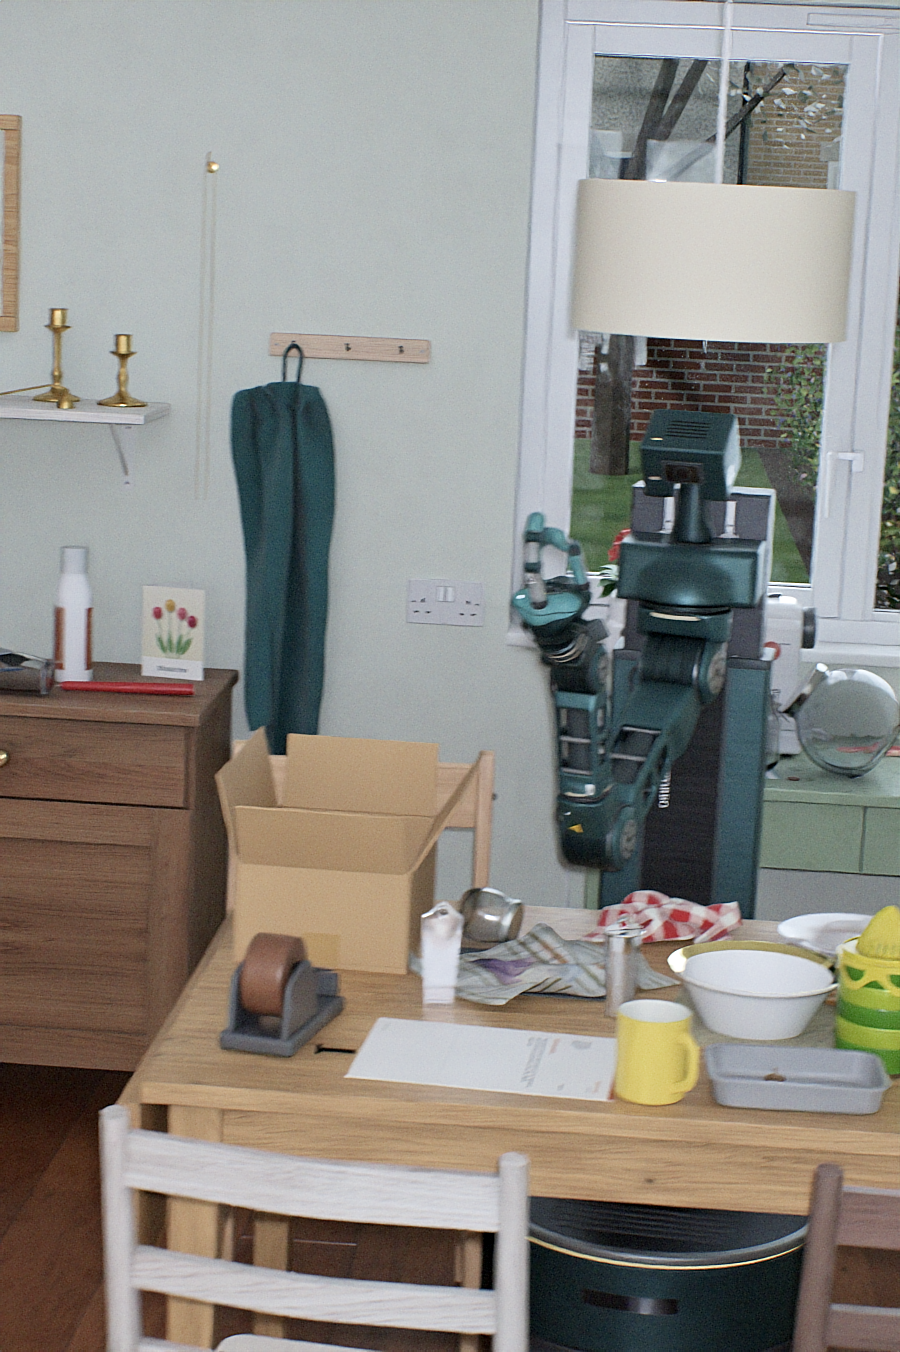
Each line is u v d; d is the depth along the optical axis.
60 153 4.743
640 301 2.844
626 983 3.051
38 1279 4.027
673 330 2.832
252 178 4.723
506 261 4.714
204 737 4.592
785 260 2.821
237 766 3.285
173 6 4.677
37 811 4.529
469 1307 2.312
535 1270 3.691
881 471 4.816
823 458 4.812
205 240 4.752
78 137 4.735
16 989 4.602
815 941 3.397
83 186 4.751
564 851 3.391
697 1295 3.625
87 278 4.782
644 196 2.824
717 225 2.800
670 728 3.515
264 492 4.765
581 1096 2.796
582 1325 3.656
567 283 4.790
